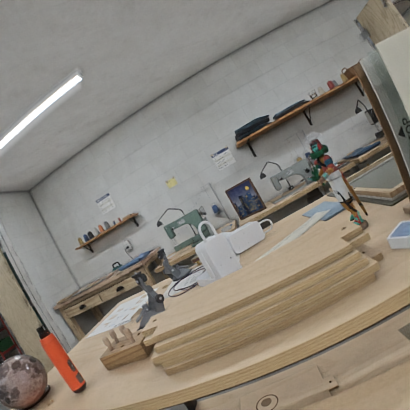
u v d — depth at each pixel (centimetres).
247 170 276.4
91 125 261.8
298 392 81.1
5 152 210.7
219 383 30.8
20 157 234.8
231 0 179.3
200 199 287.1
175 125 284.6
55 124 220.3
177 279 94.3
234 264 63.4
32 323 262.1
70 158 308.3
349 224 39.5
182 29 188.7
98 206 307.5
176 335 38.6
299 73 258.4
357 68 37.0
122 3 135.0
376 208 53.4
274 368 29.4
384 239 39.3
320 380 80.8
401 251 33.1
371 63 34.3
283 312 33.5
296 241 46.9
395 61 29.5
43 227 316.6
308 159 230.9
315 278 33.3
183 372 35.5
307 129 262.6
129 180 298.4
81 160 306.4
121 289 244.9
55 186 315.4
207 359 35.3
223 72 271.3
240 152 276.0
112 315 92.8
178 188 290.0
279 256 44.6
